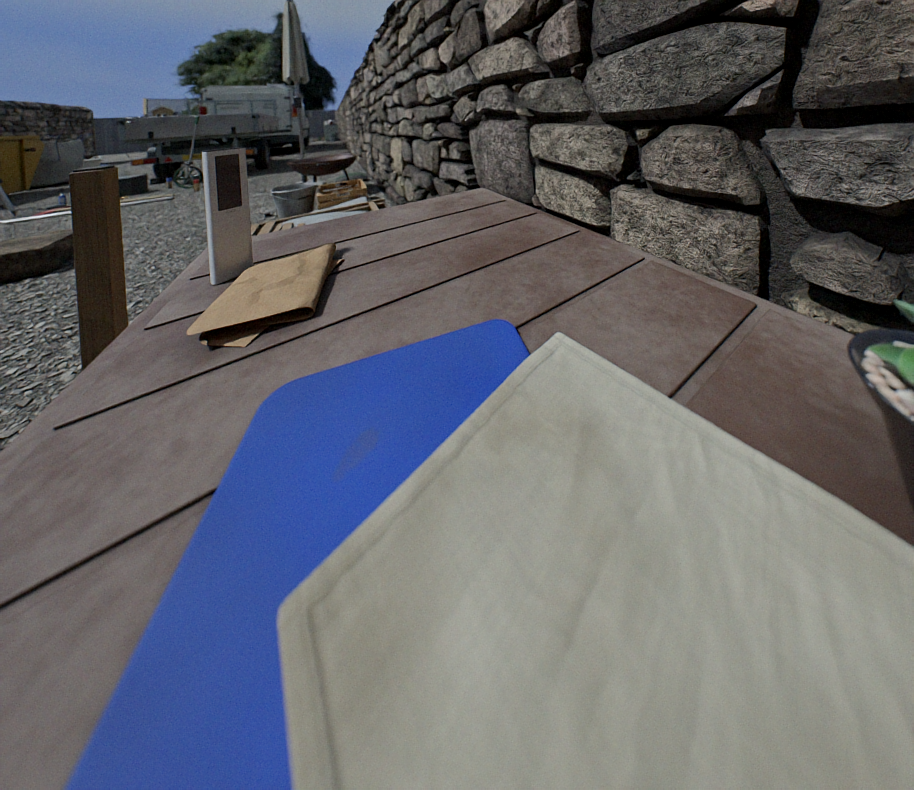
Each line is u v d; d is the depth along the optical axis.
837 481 0.134
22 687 0.096
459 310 0.270
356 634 0.099
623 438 0.155
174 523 0.136
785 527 0.120
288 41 3.167
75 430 0.180
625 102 0.481
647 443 0.153
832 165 0.291
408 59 1.717
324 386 0.197
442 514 0.128
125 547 0.129
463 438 0.158
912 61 0.245
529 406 0.173
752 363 0.196
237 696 0.091
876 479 0.134
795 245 0.346
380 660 0.094
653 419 0.164
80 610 0.111
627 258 0.343
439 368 0.205
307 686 0.091
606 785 0.075
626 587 0.105
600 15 0.545
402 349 0.224
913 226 0.275
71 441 0.174
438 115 1.290
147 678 0.094
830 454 0.144
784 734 0.081
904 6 0.246
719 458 0.144
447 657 0.094
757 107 0.342
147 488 0.148
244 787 0.078
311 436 0.165
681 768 0.077
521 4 0.711
